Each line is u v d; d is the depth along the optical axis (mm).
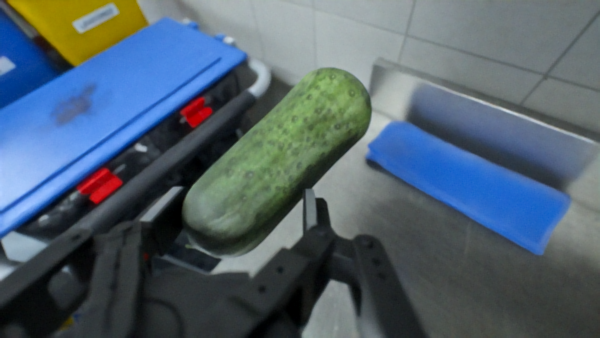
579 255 319
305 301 89
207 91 425
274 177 131
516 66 312
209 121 385
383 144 412
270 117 145
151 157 387
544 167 352
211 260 811
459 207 365
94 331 59
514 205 350
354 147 453
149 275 101
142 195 345
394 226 368
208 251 131
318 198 141
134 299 68
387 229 367
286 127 136
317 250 95
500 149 377
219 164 138
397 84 418
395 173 408
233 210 125
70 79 458
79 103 413
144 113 388
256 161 131
